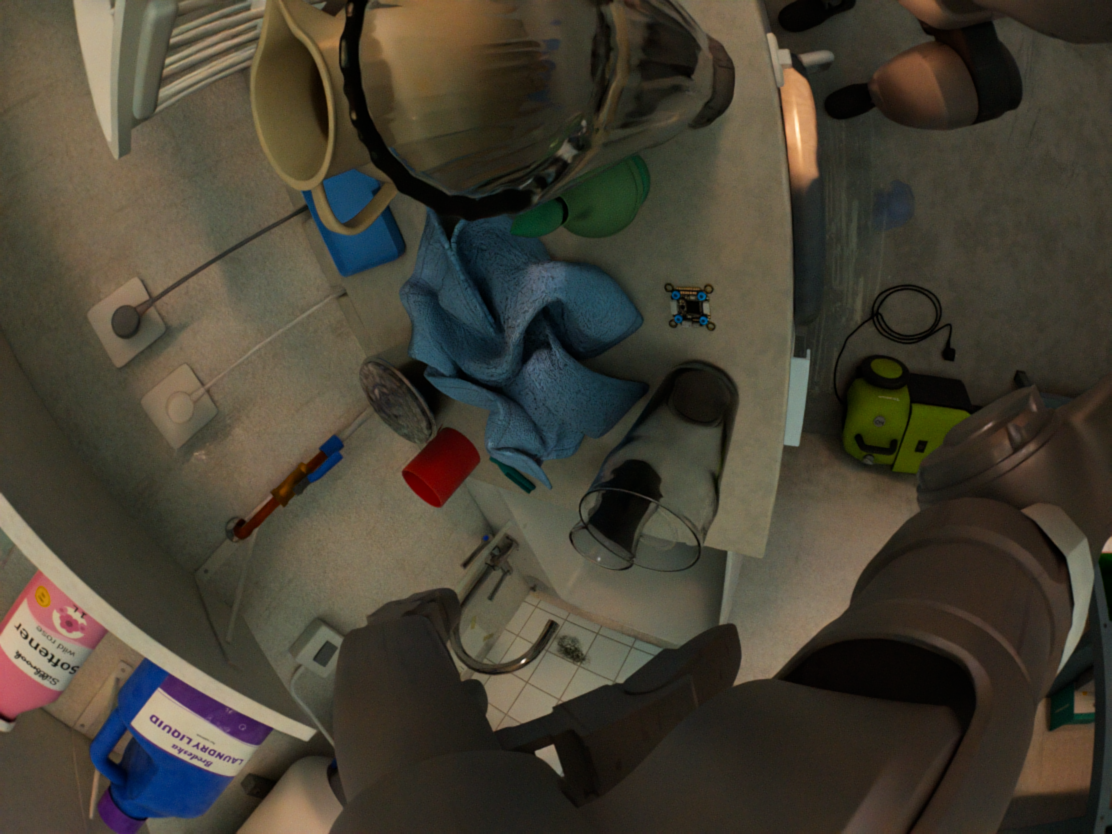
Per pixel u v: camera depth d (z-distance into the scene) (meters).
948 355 0.803
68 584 0.135
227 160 0.376
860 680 0.060
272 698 0.297
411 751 0.060
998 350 0.711
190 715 0.219
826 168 0.768
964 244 0.646
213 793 0.212
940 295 0.761
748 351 0.287
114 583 0.189
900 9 0.403
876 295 0.882
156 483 0.363
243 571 0.397
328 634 0.562
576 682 0.862
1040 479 0.062
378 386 0.458
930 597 0.051
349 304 0.552
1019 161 0.429
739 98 0.180
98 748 0.139
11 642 0.099
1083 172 0.302
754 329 0.273
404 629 0.109
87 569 0.161
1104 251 0.344
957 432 0.101
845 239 0.849
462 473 0.593
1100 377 0.478
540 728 0.085
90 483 0.260
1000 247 0.579
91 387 0.282
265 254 0.459
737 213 0.228
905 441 0.861
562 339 0.372
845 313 0.968
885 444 0.907
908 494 0.940
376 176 0.208
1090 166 0.277
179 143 0.312
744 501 0.387
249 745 0.264
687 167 0.226
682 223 0.253
